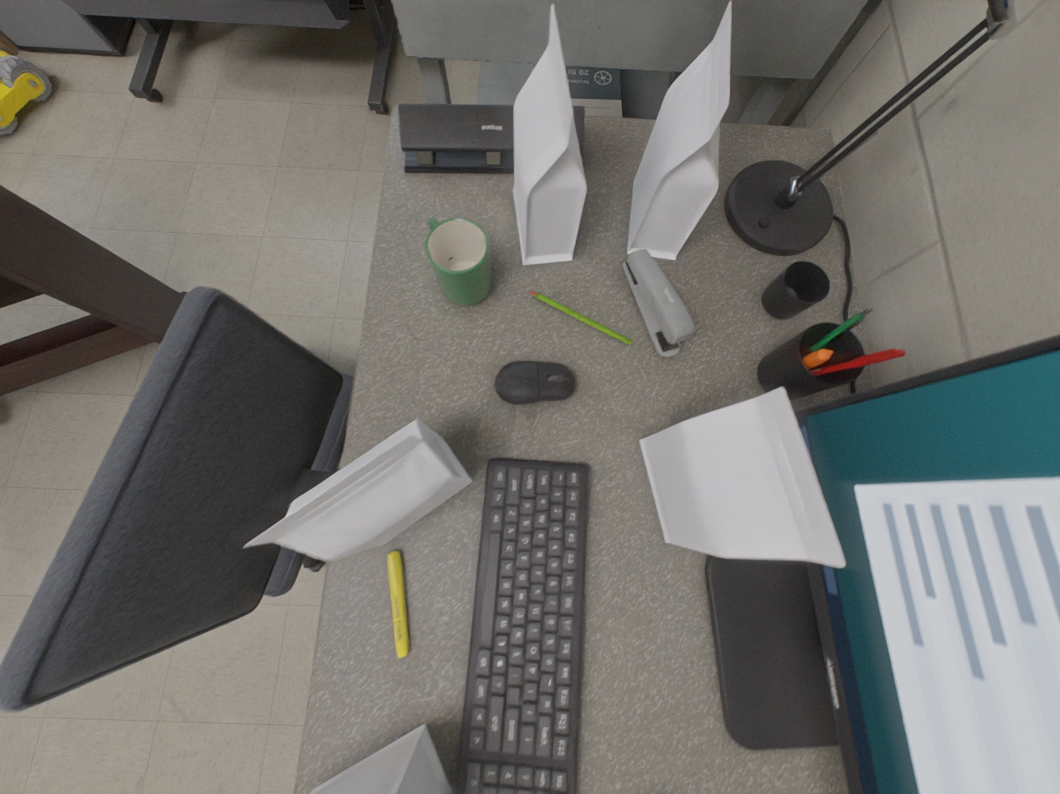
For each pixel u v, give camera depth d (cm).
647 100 132.7
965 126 53.5
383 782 39.1
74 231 100.7
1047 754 23.9
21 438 126.1
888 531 33.3
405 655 48.0
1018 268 47.0
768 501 35.1
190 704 110.8
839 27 61.2
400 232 62.4
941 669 29.4
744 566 51.2
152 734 109.0
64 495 122.6
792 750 47.7
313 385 60.1
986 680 26.8
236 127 155.0
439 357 57.9
